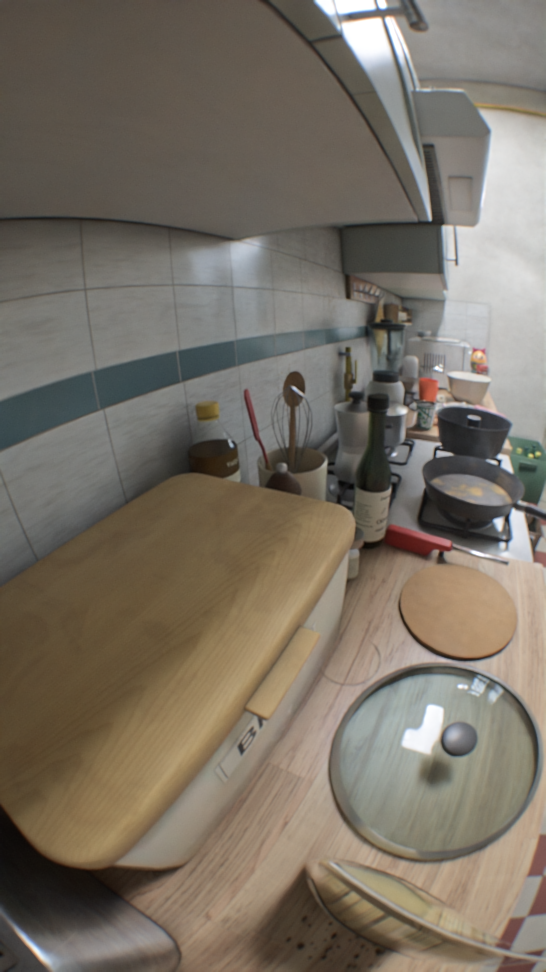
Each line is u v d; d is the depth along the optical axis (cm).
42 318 28.7
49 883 7.5
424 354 169.6
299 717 32.1
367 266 94.5
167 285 42.7
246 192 29.1
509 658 33.8
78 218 28.3
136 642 21.3
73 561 29.5
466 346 155.3
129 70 7.1
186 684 18.4
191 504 38.5
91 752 13.5
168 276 42.3
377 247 89.8
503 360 183.4
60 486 35.4
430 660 36.6
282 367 76.3
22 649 19.6
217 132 15.8
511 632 36.4
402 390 116.5
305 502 37.5
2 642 19.8
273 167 22.8
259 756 25.1
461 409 93.9
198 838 17.4
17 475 30.3
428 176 43.1
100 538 33.0
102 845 8.5
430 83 101.9
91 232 29.9
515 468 170.7
